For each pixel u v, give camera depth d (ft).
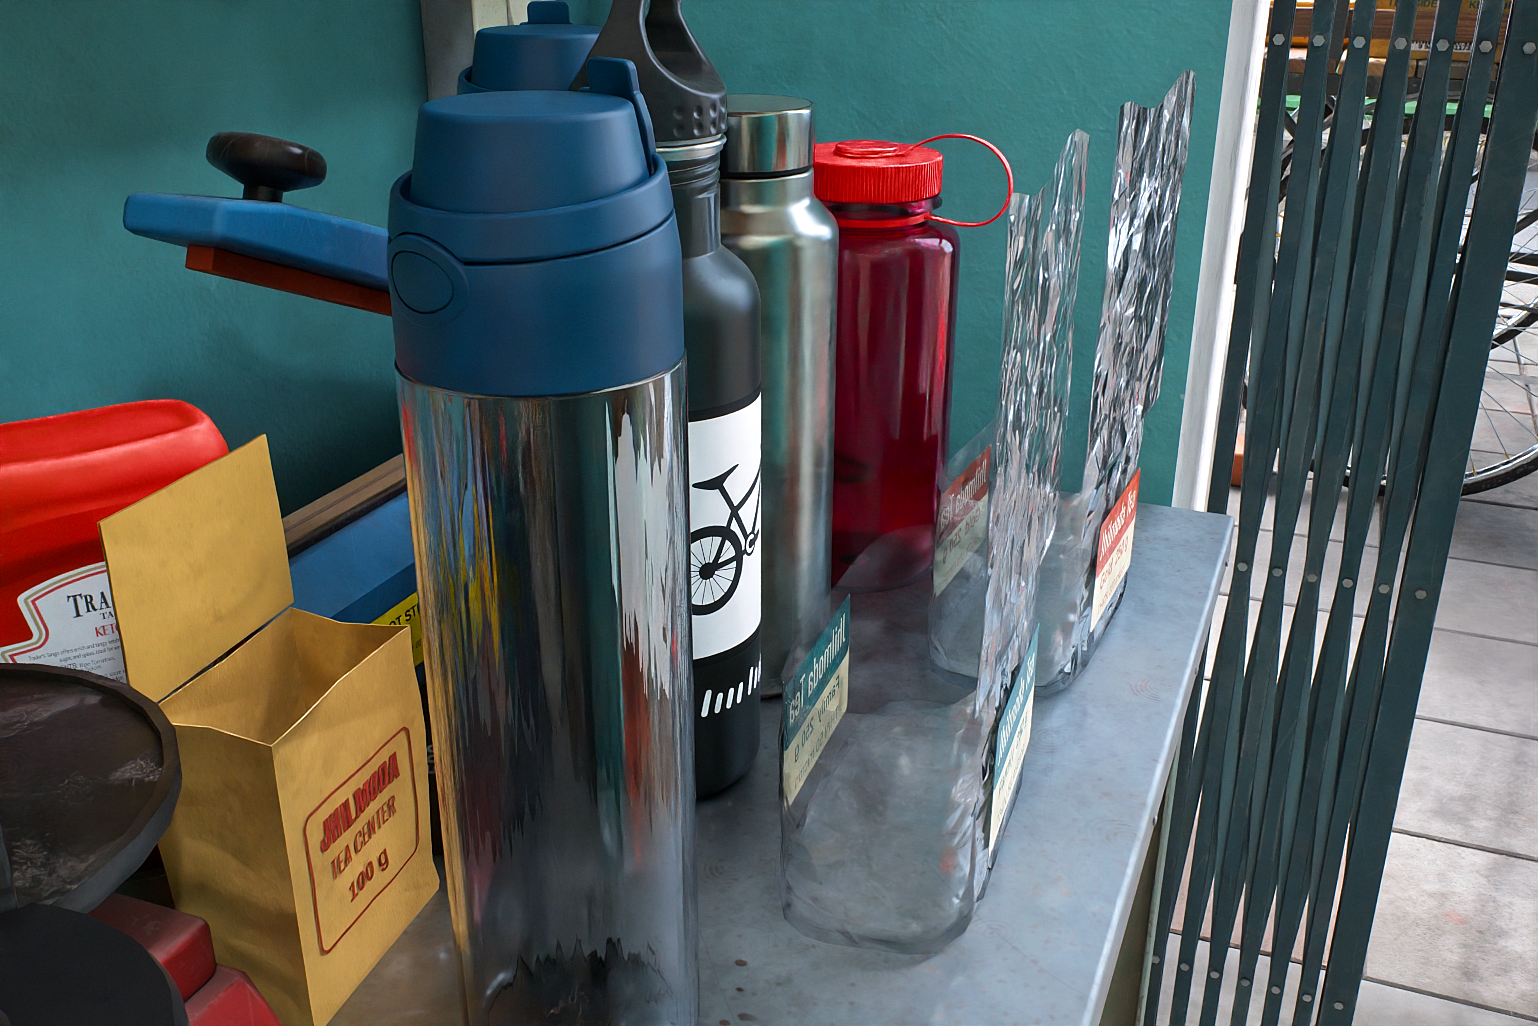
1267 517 8.814
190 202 1.610
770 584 1.908
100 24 1.832
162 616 1.329
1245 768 3.523
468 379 1.055
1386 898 5.464
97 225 1.875
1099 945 1.534
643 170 1.086
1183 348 2.732
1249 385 3.214
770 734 1.918
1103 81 2.612
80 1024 0.700
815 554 1.935
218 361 2.115
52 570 1.353
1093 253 2.731
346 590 1.841
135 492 1.364
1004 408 2.910
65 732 1.230
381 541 1.940
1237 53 2.705
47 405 1.845
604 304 1.046
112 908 1.329
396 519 1.987
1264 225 3.081
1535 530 8.652
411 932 1.550
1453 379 3.024
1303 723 3.455
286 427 2.275
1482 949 5.201
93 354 1.901
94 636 1.395
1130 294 2.732
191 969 1.304
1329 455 3.176
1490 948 5.206
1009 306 2.829
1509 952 5.187
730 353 1.565
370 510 1.979
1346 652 3.352
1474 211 2.900
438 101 1.083
